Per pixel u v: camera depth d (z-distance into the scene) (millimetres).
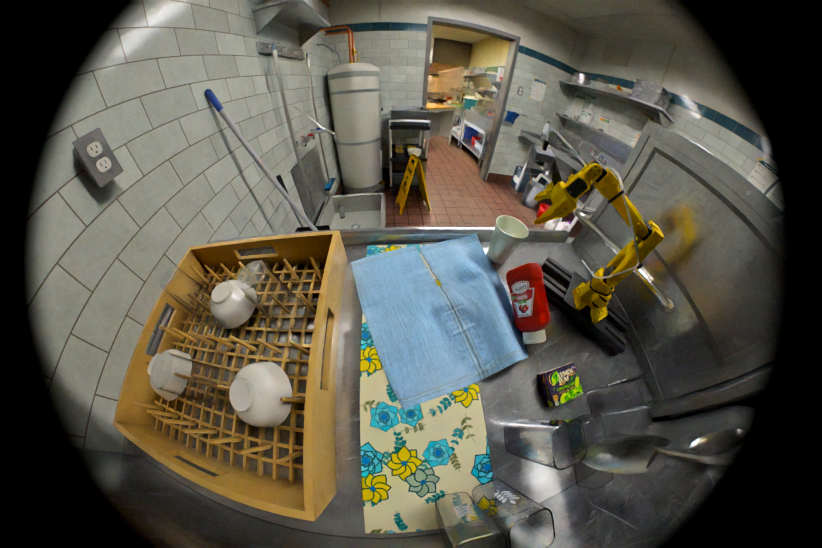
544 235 548
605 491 100
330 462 195
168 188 298
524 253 530
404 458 223
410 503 173
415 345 338
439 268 471
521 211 2263
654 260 273
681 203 185
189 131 319
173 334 261
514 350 291
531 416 259
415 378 310
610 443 122
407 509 166
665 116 566
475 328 354
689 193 161
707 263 136
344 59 1392
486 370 307
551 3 637
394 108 1825
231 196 578
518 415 264
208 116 372
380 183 2266
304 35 716
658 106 543
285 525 120
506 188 2670
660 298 244
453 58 3448
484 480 193
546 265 453
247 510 119
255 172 710
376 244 529
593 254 480
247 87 505
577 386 262
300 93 977
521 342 352
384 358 327
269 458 189
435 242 542
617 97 916
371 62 1459
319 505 124
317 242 418
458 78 4412
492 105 3123
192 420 183
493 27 1116
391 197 2286
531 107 1832
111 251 152
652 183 251
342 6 919
